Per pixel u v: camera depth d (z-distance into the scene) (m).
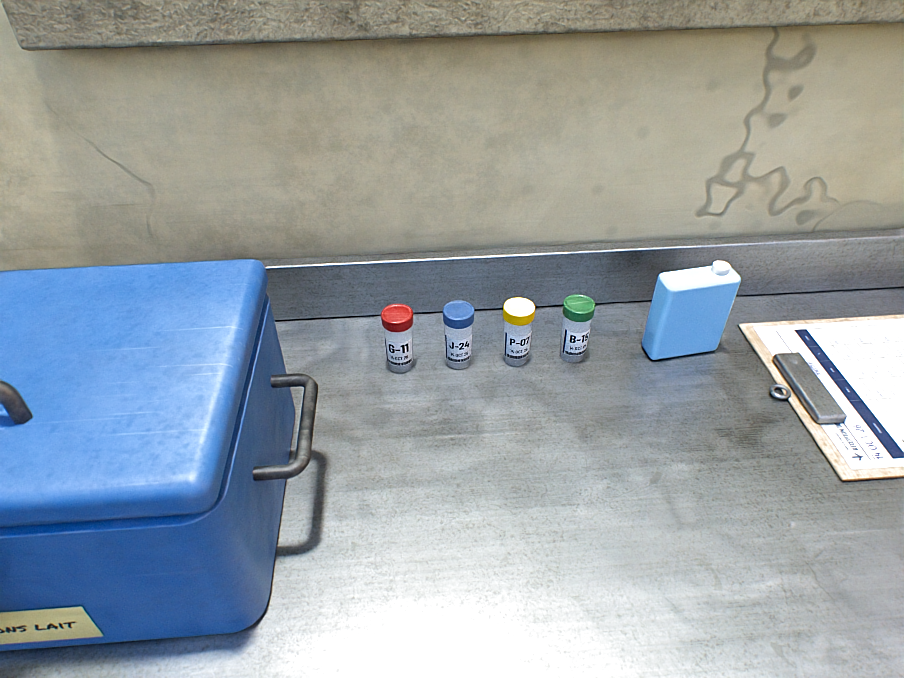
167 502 0.379
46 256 0.747
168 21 0.562
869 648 0.479
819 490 0.588
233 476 0.430
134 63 0.619
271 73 0.635
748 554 0.539
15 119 0.645
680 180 0.745
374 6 0.566
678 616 0.499
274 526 0.540
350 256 0.748
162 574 0.428
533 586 0.519
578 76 0.659
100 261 0.757
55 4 0.547
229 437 0.426
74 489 0.375
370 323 0.780
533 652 0.480
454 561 0.537
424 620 0.499
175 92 0.639
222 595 0.453
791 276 0.798
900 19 0.608
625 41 0.640
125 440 0.401
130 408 0.422
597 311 0.794
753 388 0.689
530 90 0.665
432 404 0.675
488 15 0.578
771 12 0.594
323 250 0.770
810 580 0.521
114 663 0.476
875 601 0.507
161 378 0.443
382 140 0.687
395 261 0.742
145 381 0.441
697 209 0.772
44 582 0.424
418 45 0.628
